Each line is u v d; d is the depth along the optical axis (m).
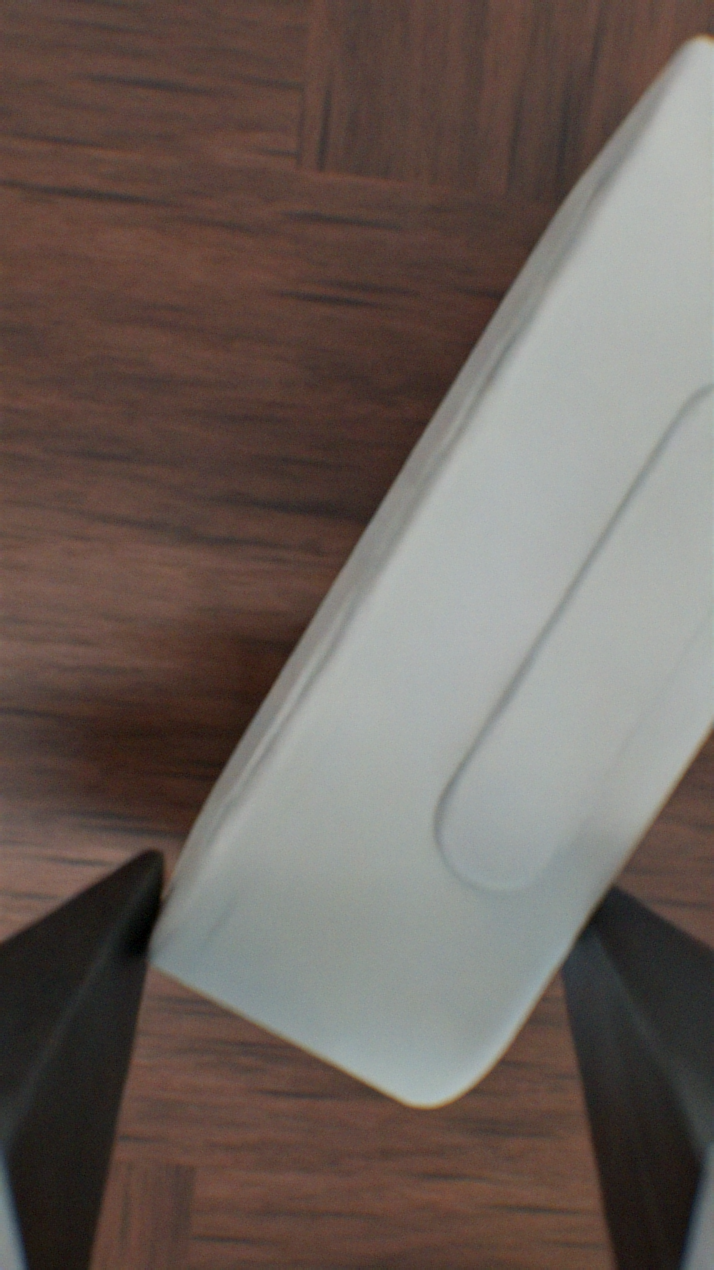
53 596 0.177
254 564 0.177
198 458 0.175
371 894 0.107
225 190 0.169
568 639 0.103
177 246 0.170
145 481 0.175
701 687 0.106
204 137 0.168
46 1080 0.084
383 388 0.175
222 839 0.106
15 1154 0.077
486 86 0.169
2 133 0.167
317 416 0.175
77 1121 0.094
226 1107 0.190
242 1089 0.190
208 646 0.179
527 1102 0.193
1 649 0.177
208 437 0.174
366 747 0.105
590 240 0.100
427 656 0.104
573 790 0.105
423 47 0.168
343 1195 0.194
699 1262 0.075
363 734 0.105
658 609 0.103
